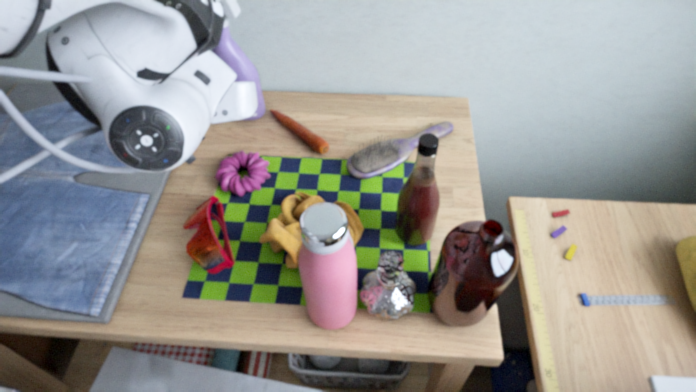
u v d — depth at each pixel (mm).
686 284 712
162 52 459
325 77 983
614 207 835
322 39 912
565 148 1092
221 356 1164
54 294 682
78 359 1224
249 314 676
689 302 718
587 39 870
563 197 1231
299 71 975
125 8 437
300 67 967
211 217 785
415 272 713
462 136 898
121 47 444
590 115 1010
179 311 680
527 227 811
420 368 1196
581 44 879
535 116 1024
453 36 886
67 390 1158
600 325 698
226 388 693
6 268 711
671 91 946
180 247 750
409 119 930
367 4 848
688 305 715
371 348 642
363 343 646
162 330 662
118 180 826
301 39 915
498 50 902
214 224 776
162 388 694
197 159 871
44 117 927
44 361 1360
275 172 846
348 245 537
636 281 742
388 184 824
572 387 642
